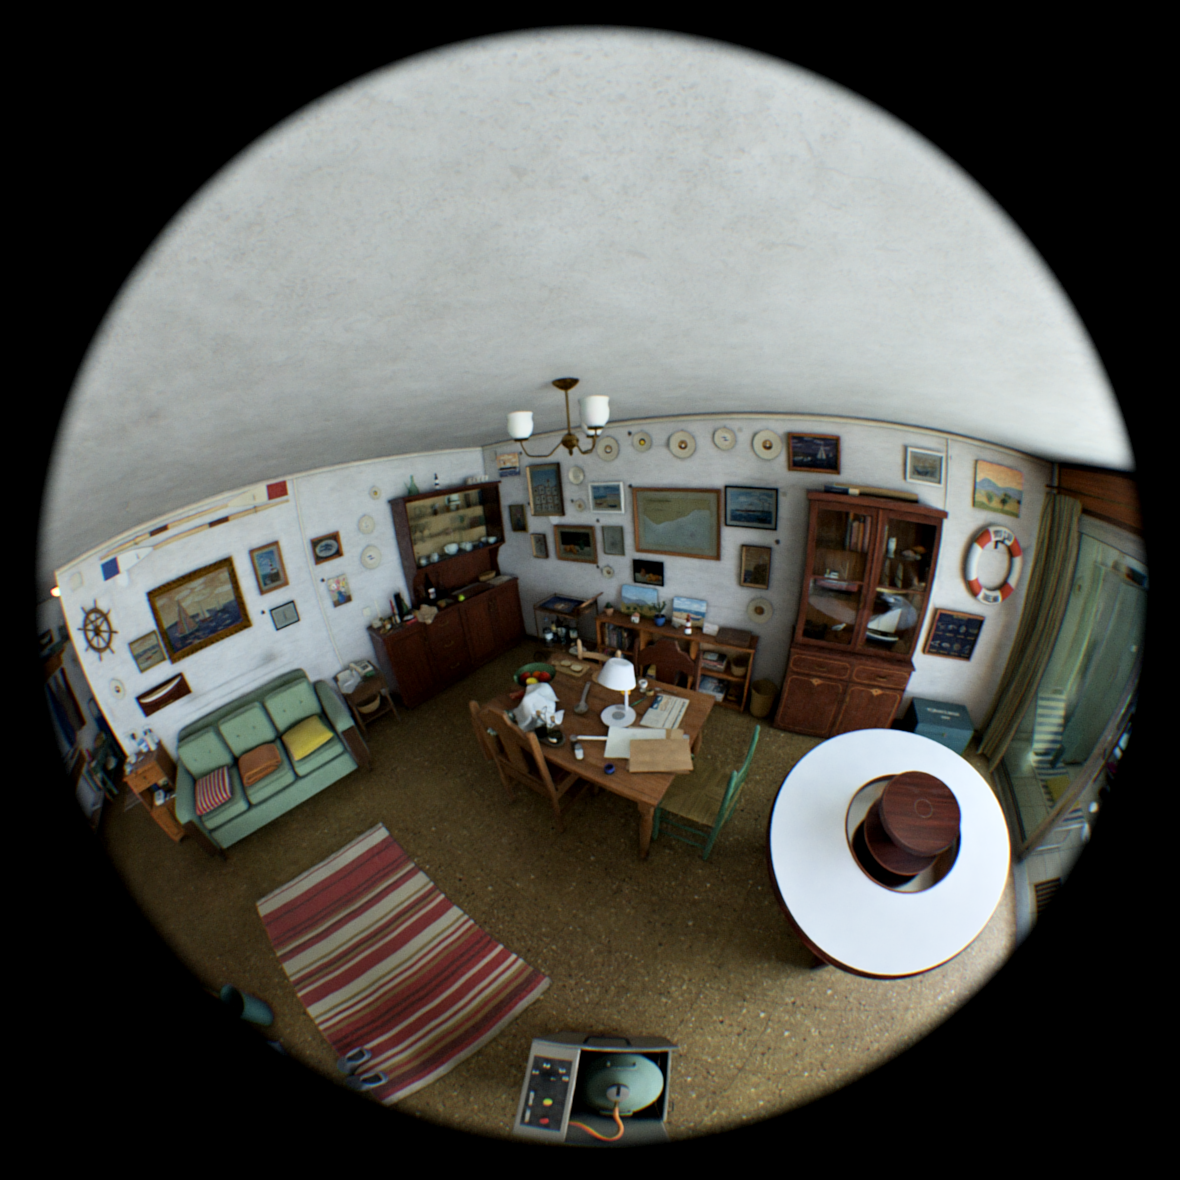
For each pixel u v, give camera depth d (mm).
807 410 1804
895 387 873
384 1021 432
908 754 1116
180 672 1265
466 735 2708
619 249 384
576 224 310
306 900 969
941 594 1643
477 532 3927
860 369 809
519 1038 533
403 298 428
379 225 210
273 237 123
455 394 1268
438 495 3072
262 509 1844
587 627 3751
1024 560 1065
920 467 1516
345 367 648
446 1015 587
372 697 2820
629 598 3266
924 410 1042
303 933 739
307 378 607
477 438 3000
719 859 1494
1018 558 1069
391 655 2747
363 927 958
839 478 1935
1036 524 921
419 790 2085
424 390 1100
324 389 737
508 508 3857
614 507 3077
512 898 1351
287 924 737
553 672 2086
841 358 761
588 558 3429
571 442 1383
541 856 1638
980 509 1277
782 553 2367
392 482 2939
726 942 983
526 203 248
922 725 1588
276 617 2097
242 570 1796
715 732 2550
